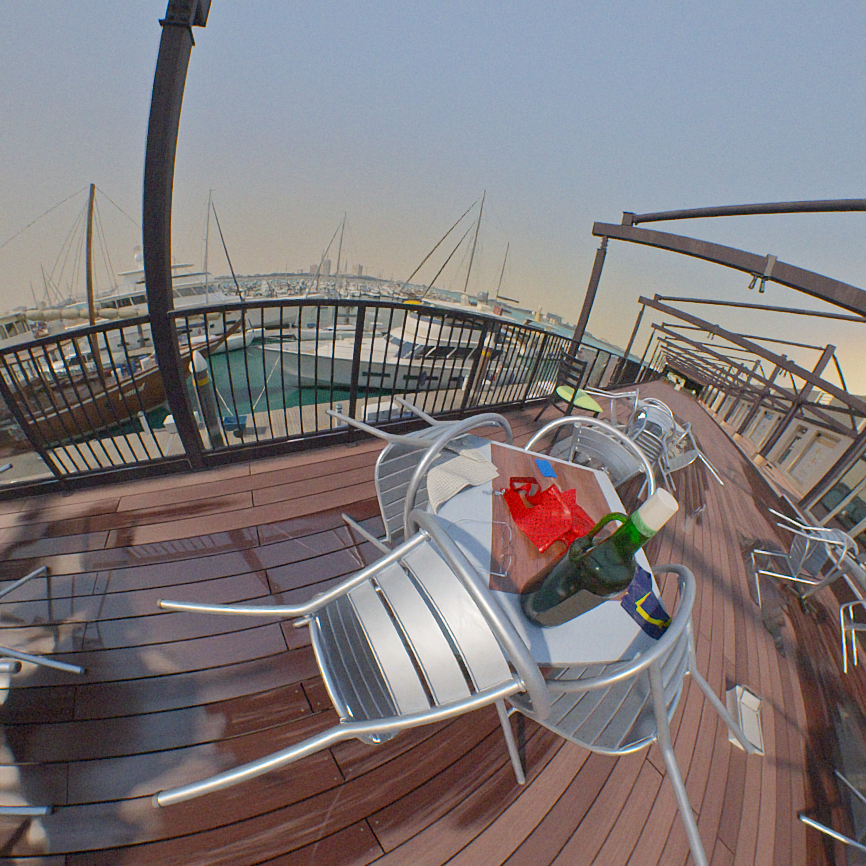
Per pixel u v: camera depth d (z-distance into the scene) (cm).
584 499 63.8
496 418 80.4
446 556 34.1
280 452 162.4
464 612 29.3
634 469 63.1
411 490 65.6
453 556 33.2
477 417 74.3
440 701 21.5
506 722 38.2
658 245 156.2
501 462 75.3
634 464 62.5
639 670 17.9
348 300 128.9
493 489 64.3
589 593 23.6
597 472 77.4
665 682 16.4
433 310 159.1
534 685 17.8
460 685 22.1
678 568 33.9
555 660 25.8
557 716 31.0
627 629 28.0
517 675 20.4
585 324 282.8
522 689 18.4
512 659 20.7
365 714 26.6
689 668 19.9
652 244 162.1
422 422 217.7
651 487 54.1
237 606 36.8
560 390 231.0
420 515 45.0
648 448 170.9
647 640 24.6
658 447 159.9
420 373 186.6
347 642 42.5
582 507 60.7
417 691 22.9
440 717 18.9
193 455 127.2
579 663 24.6
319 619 39.5
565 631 30.4
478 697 19.7
